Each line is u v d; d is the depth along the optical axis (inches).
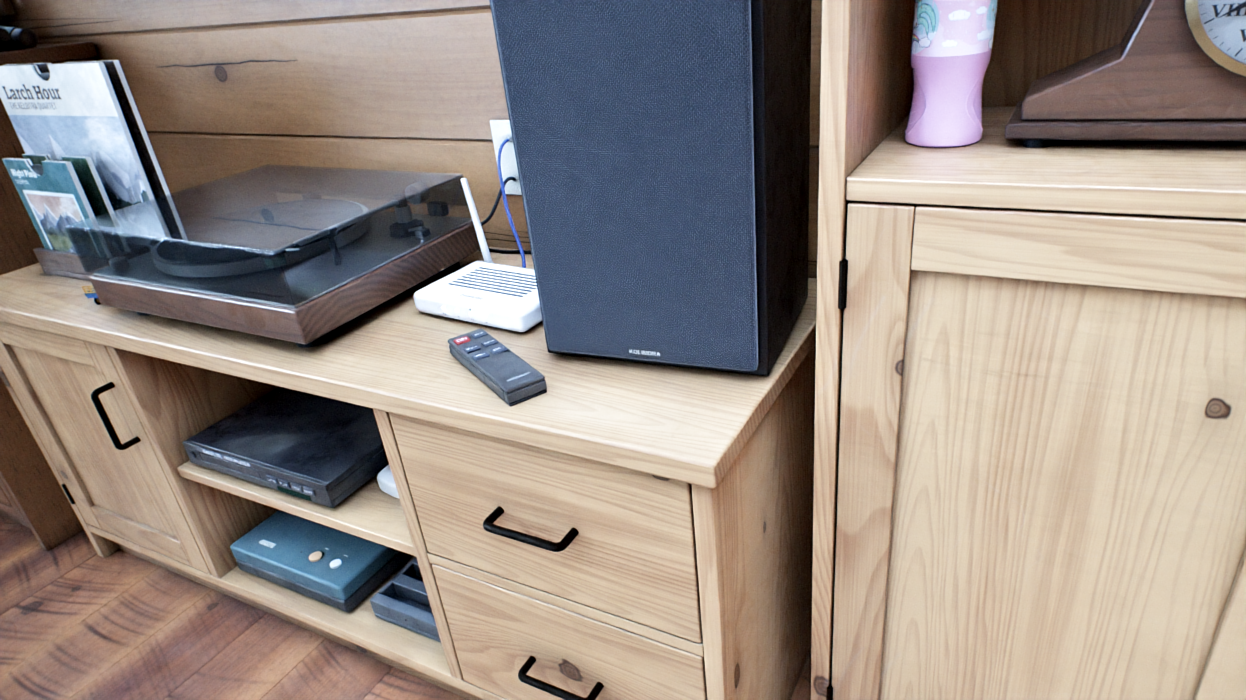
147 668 51.72
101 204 49.49
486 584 38.15
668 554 30.90
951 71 26.41
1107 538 27.33
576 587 34.77
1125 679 29.56
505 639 39.61
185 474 49.32
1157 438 25.00
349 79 50.82
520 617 38.03
